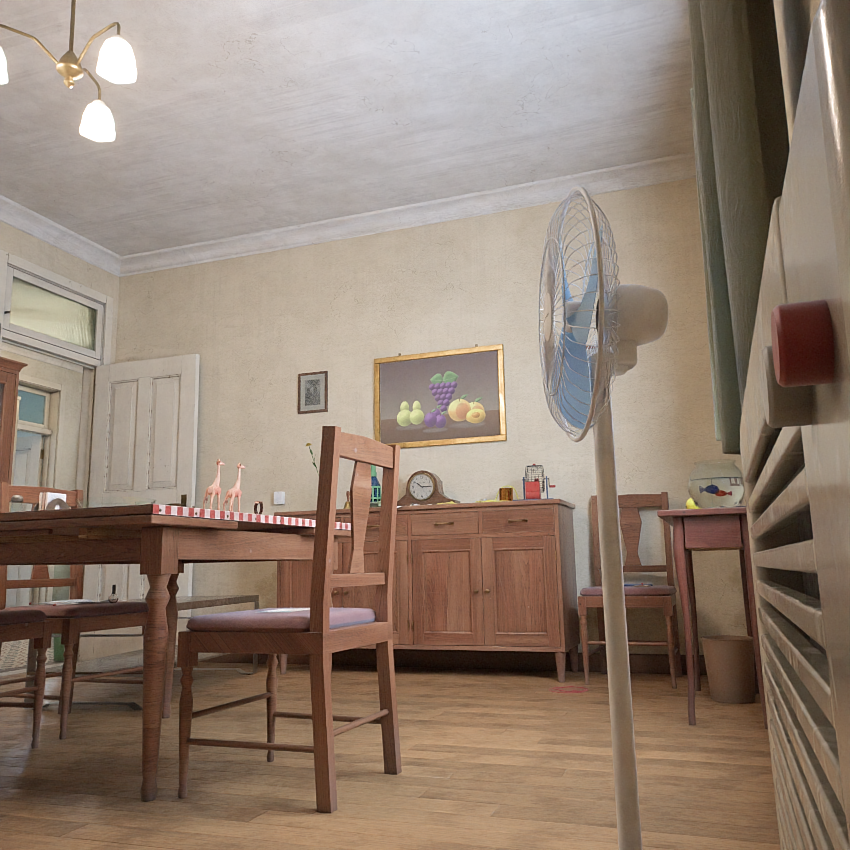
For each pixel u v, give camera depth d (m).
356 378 5.206
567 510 4.409
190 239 5.646
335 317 5.336
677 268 4.606
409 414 5.025
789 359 0.165
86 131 2.977
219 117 4.142
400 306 5.182
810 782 0.321
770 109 1.408
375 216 5.277
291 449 5.286
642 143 4.481
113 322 5.940
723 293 1.442
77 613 3.008
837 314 0.155
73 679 2.975
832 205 0.151
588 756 2.471
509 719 3.081
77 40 3.537
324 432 2.128
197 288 5.771
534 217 4.963
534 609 4.109
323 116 4.148
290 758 2.522
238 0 3.304
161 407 5.475
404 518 4.429
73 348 5.544
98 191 4.919
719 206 1.334
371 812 1.950
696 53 1.529
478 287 5.015
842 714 0.199
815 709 0.325
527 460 4.723
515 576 4.170
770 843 1.700
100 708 3.550
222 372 5.577
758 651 2.890
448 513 4.346
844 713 0.195
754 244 1.276
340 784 2.207
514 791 2.105
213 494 2.438
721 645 3.383
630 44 3.631
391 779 2.247
